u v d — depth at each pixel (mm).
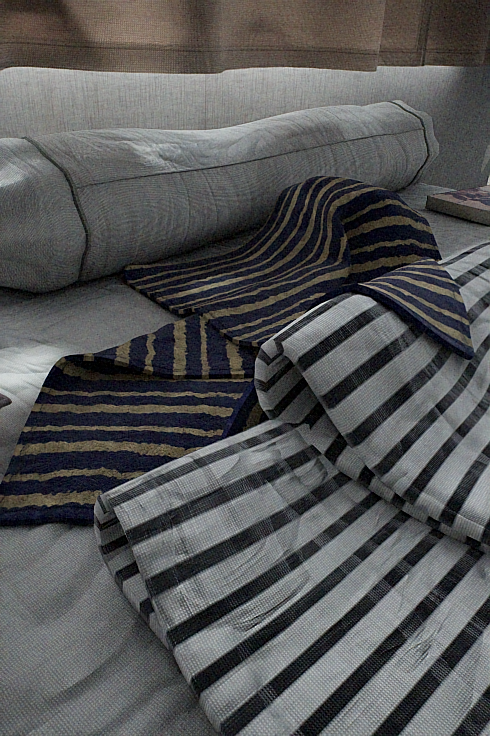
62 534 339
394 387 337
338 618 266
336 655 251
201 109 969
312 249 706
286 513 300
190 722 252
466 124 1687
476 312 444
